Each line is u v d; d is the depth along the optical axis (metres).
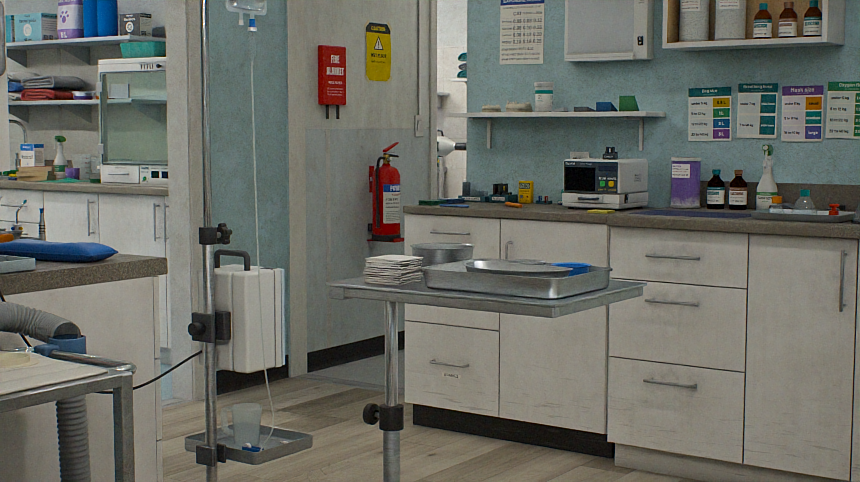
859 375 3.814
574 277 2.019
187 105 5.313
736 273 4.019
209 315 2.555
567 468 4.367
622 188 4.547
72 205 6.514
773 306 3.955
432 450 4.608
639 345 4.241
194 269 5.384
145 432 2.806
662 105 4.726
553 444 4.634
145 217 6.194
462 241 4.730
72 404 2.311
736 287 4.023
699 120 4.638
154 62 6.088
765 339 3.979
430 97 6.782
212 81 5.429
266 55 5.703
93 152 7.257
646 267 4.203
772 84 4.466
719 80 4.587
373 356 6.495
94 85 7.206
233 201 5.579
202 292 2.645
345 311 6.288
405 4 6.564
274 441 2.764
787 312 3.930
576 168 4.620
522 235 4.572
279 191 5.829
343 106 6.185
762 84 4.488
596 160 4.577
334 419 5.095
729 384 4.062
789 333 3.932
